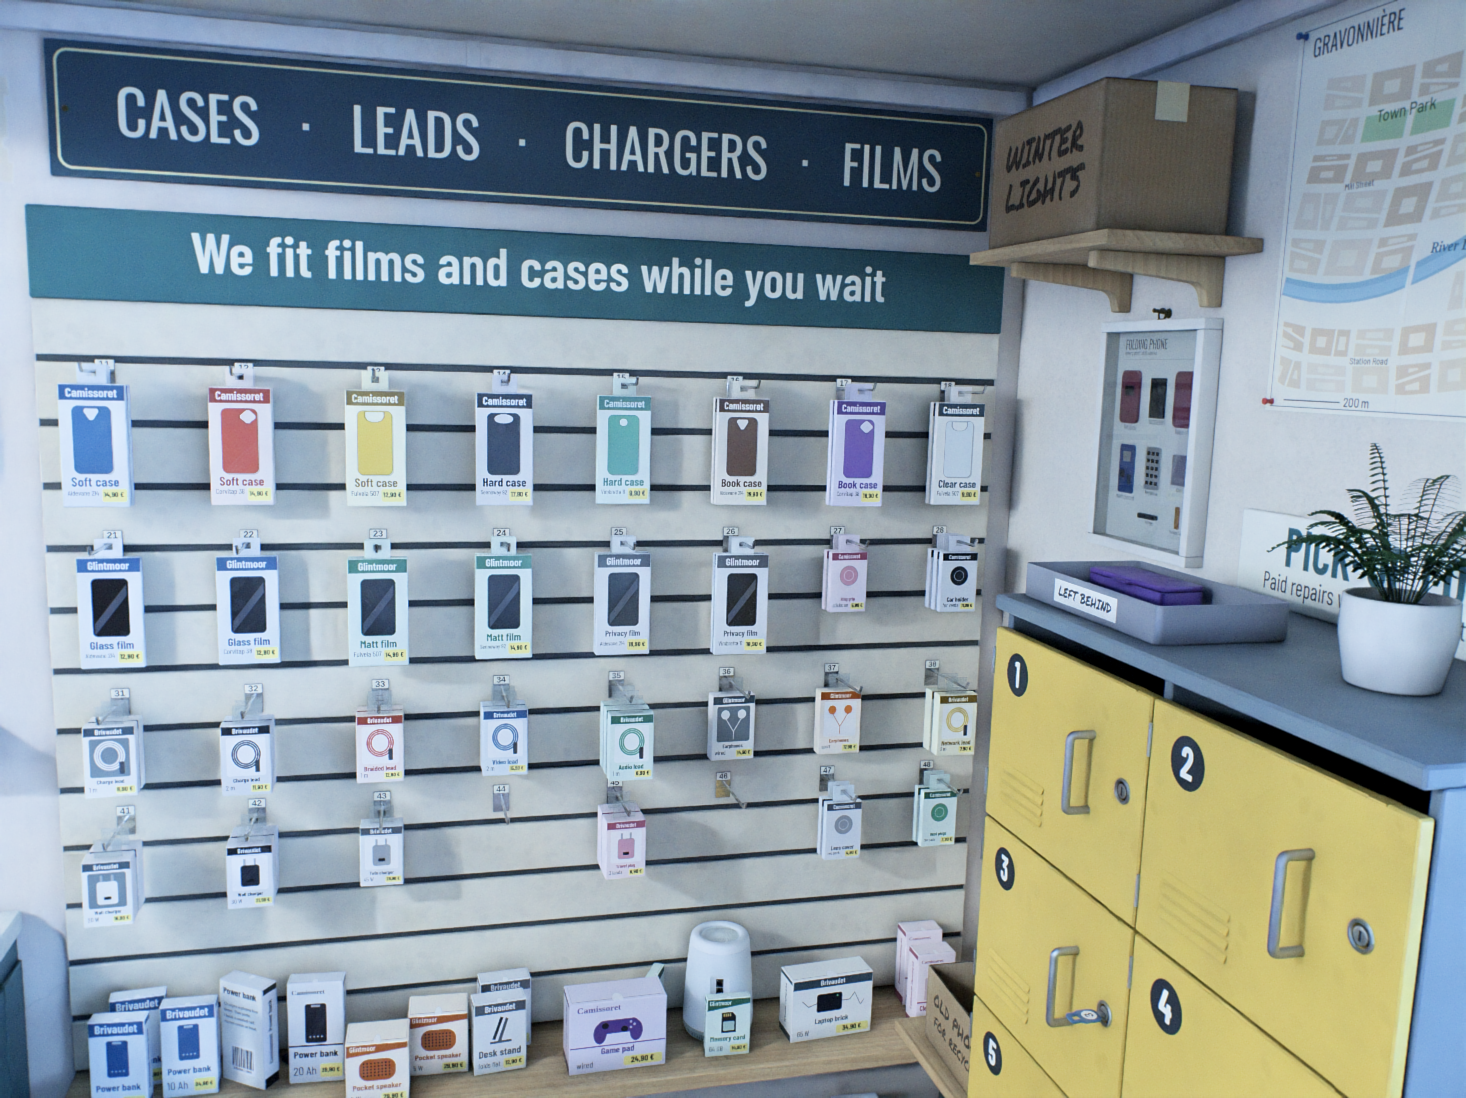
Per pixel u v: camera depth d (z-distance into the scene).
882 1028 2.306
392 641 2.017
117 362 1.942
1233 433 1.738
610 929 2.288
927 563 2.299
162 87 1.895
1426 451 1.410
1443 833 0.960
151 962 2.088
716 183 2.130
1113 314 2.029
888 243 2.242
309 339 1.999
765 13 1.842
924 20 1.855
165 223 1.913
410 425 2.069
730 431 2.129
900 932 2.399
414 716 2.146
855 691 2.189
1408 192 1.430
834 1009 2.264
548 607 2.165
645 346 2.137
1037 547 2.281
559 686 2.192
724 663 2.263
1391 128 1.453
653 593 2.209
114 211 1.893
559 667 2.187
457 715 2.164
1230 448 1.745
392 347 2.033
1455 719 1.083
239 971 2.087
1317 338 1.574
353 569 1.983
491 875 2.225
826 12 1.828
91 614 1.943
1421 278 1.413
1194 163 1.670
